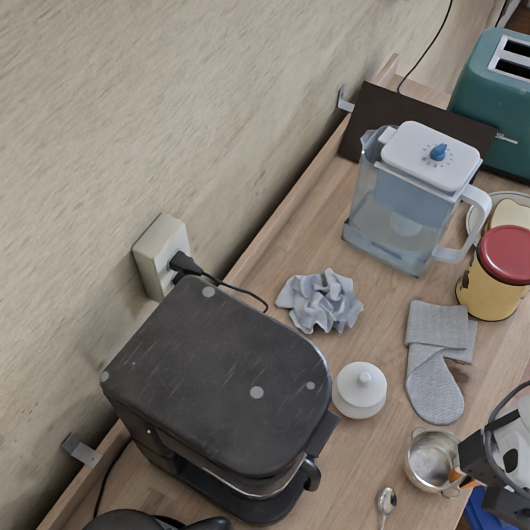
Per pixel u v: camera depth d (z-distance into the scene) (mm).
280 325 630
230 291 982
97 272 672
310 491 785
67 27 464
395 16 1209
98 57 510
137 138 617
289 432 576
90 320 709
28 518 816
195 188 788
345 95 1166
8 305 561
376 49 1202
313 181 1103
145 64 571
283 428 578
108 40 511
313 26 875
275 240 1060
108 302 727
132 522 634
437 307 991
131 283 756
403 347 968
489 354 964
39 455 757
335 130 1218
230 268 1055
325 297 994
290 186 1134
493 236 914
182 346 616
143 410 586
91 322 714
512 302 938
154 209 718
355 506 851
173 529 722
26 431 700
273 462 562
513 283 886
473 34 2156
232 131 804
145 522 636
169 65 606
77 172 558
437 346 957
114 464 871
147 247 711
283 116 938
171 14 570
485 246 905
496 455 743
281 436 574
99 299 704
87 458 827
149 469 870
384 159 849
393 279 1027
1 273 531
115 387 594
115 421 924
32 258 559
